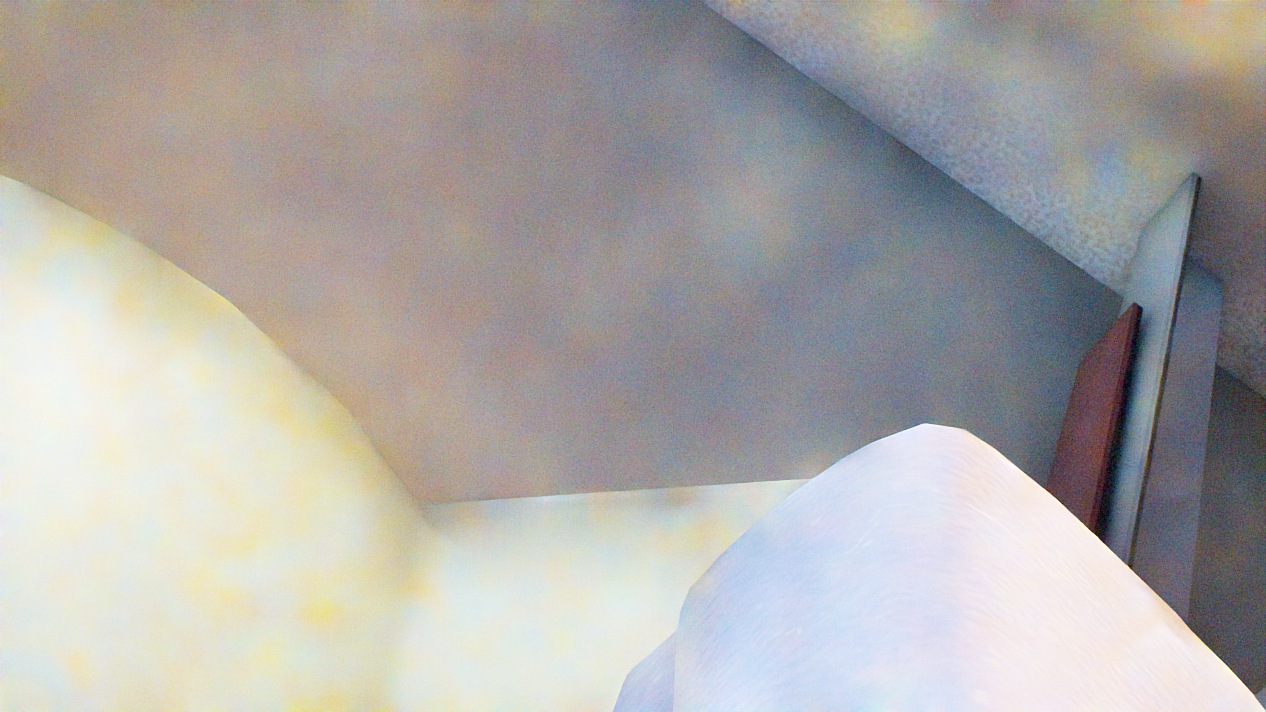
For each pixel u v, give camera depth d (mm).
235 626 112
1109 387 1129
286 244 1090
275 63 1141
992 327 1229
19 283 122
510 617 125
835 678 75
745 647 80
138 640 107
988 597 78
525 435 1086
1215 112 1214
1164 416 1175
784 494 139
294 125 1126
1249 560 1214
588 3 1238
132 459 116
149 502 115
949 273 1237
